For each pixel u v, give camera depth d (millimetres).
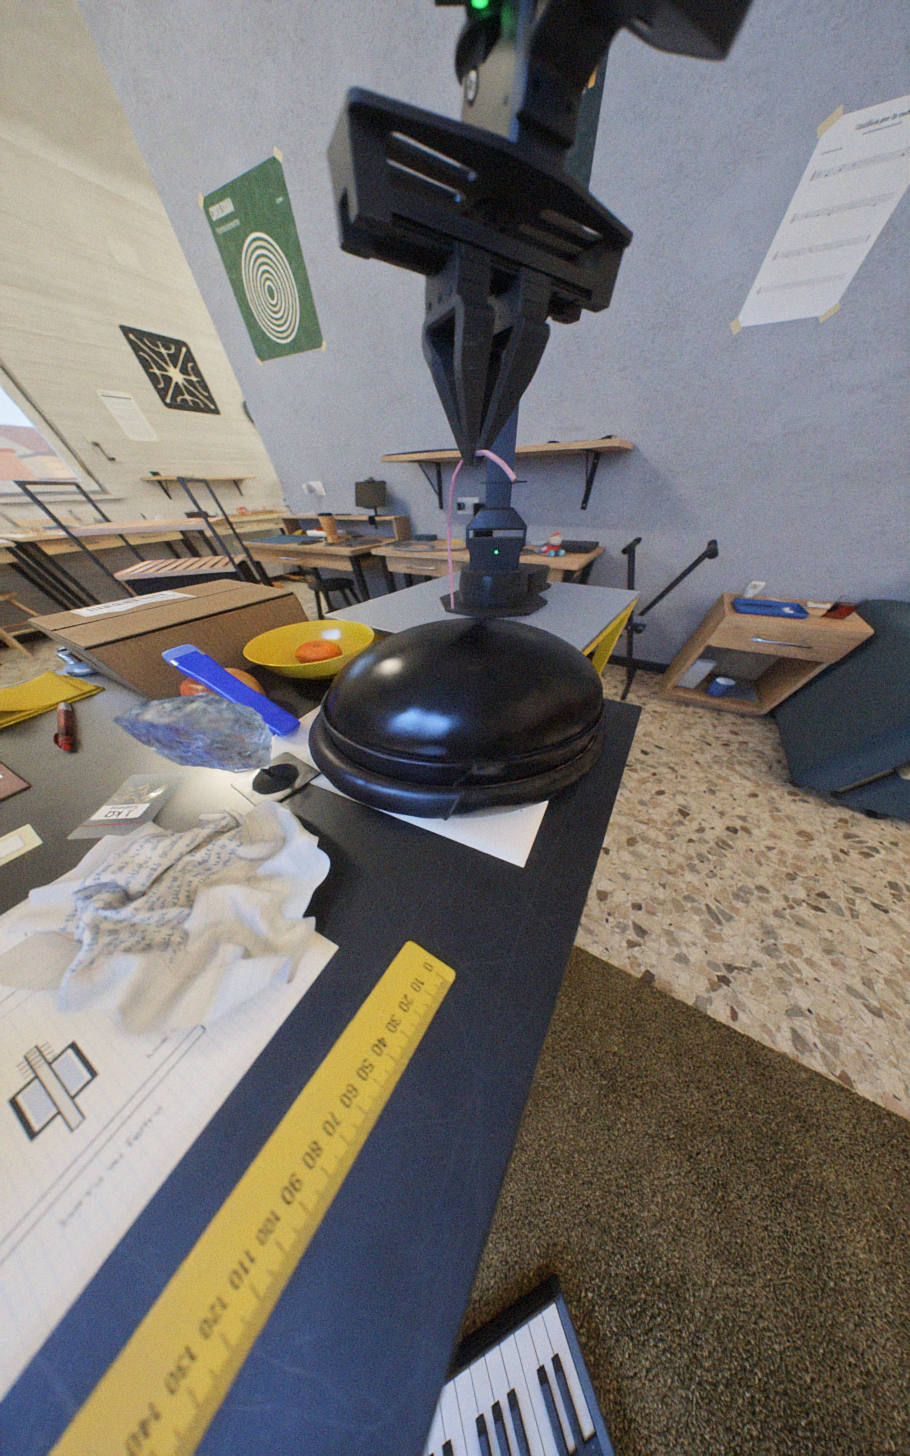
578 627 504
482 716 183
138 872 174
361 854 224
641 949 705
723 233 753
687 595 1367
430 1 704
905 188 639
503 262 153
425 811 213
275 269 1162
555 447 1009
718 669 1526
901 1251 420
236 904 190
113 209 1853
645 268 832
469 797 207
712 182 716
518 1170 476
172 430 2426
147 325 2126
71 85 1406
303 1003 160
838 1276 407
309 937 178
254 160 990
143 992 149
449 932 184
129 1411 89
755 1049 570
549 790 223
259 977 151
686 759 1175
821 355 814
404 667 193
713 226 752
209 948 178
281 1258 106
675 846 899
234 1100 135
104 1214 114
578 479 1232
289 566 3643
